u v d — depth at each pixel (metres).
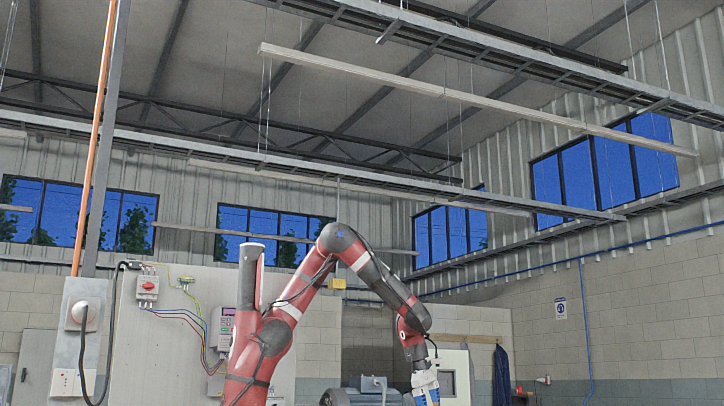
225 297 2.185
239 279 1.943
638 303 6.968
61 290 6.426
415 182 5.767
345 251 2.058
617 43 7.253
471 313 8.610
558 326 8.035
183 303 2.116
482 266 9.677
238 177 11.372
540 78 3.804
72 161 10.193
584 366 7.553
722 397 5.957
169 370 2.040
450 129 9.435
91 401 1.923
